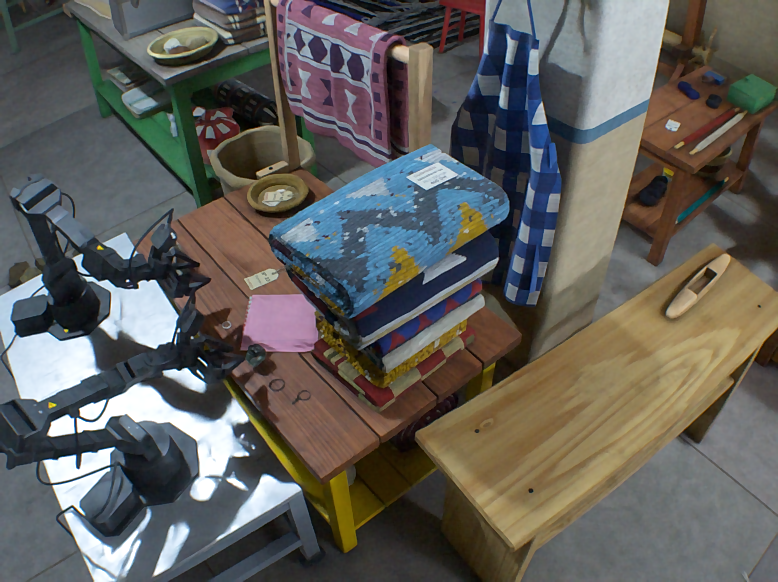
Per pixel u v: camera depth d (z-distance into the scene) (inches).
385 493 62.40
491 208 44.21
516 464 44.87
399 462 64.94
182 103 82.55
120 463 47.47
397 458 65.29
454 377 52.60
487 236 46.52
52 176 113.18
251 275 61.75
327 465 46.93
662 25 46.72
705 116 86.09
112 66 149.26
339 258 39.88
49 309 62.43
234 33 82.22
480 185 45.26
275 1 58.53
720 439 69.66
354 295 38.37
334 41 53.29
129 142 120.19
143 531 46.43
